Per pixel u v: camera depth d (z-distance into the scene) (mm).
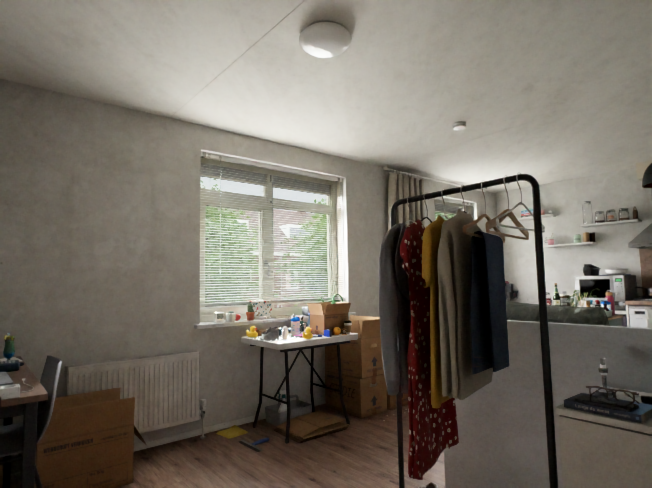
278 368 3766
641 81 2848
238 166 3857
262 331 3486
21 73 2590
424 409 1645
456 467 2077
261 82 2762
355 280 4443
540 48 2418
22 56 2400
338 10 2047
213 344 3399
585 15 2122
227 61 2495
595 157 4621
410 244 1646
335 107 3177
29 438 1613
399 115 3353
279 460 2769
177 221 3291
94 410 2385
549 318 1849
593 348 1642
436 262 1638
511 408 1879
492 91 2957
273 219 4072
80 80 2691
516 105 3203
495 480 1922
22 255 2651
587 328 1660
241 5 1997
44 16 2051
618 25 2211
